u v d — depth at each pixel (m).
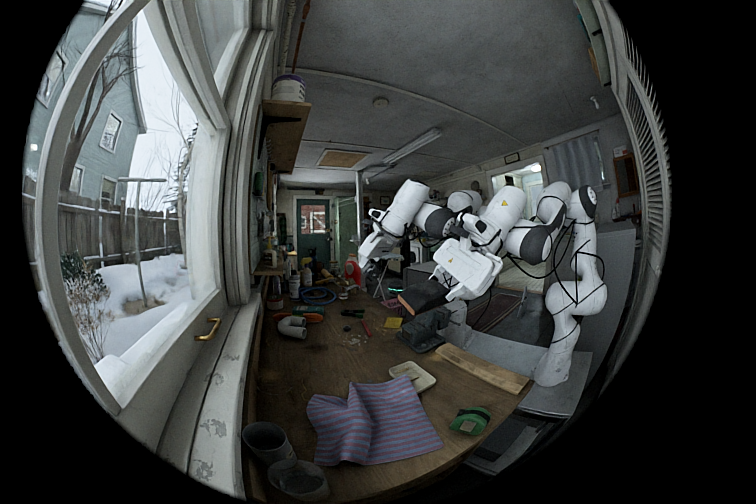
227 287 0.445
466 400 0.225
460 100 1.469
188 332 0.192
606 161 0.919
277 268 0.773
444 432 0.149
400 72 1.209
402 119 1.897
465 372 0.333
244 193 0.544
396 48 0.984
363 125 2.040
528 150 2.255
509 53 0.795
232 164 0.502
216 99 0.351
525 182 4.167
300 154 2.856
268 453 0.084
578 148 1.357
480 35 0.742
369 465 0.096
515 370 0.345
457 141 2.378
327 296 1.132
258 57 0.584
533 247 0.297
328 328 0.722
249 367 0.339
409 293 0.387
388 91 1.445
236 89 0.544
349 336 0.653
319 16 0.749
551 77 0.816
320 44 0.956
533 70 0.846
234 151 0.509
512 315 1.615
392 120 1.925
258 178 0.713
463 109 1.606
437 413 0.215
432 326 0.560
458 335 0.653
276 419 0.216
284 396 0.304
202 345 0.222
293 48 0.966
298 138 1.089
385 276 4.630
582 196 0.329
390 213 0.591
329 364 0.469
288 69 1.141
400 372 0.403
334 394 0.330
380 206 5.980
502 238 0.352
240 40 0.522
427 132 2.144
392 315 0.822
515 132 1.898
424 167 3.673
